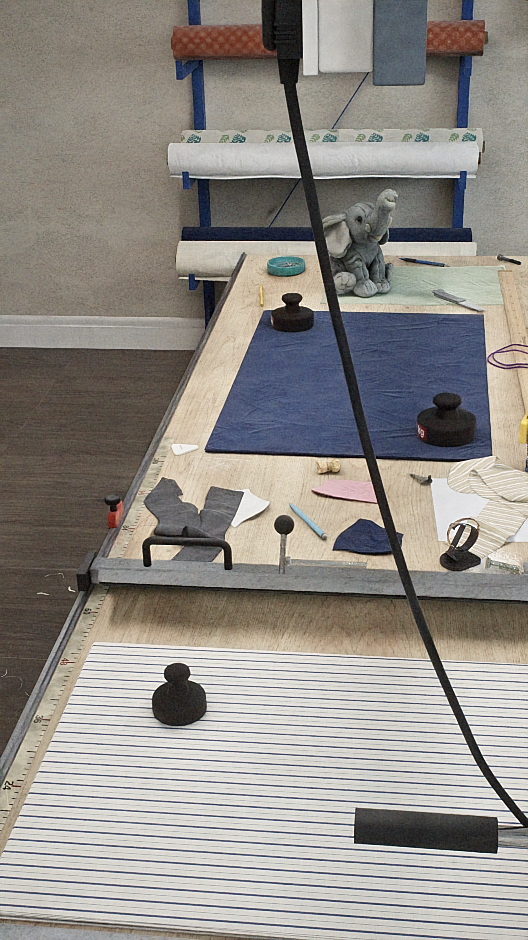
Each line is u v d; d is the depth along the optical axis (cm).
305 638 161.4
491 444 212.3
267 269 306.4
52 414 446.4
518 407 226.9
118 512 189.4
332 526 188.5
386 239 288.3
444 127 447.6
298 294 266.8
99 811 132.2
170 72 451.5
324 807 131.6
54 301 501.0
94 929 118.2
